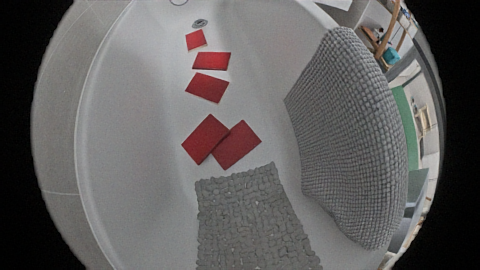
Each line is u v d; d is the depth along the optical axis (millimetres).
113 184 229
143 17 453
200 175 543
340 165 256
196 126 593
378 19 388
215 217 455
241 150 544
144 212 293
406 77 740
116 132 294
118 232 164
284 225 362
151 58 549
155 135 491
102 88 250
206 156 530
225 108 606
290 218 373
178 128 593
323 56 236
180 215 424
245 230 391
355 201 194
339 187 253
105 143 243
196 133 565
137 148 372
